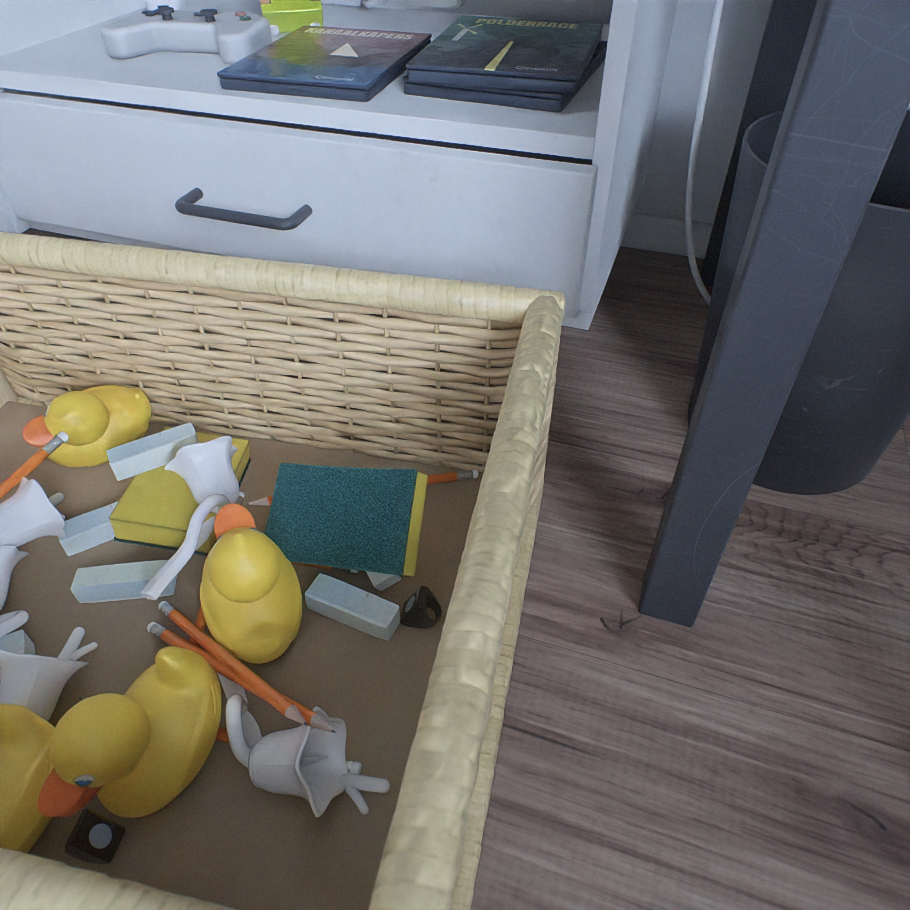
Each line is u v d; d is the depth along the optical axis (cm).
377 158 54.9
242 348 55.8
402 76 61.5
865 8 24.8
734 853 39.9
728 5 73.1
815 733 44.9
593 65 60.7
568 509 59.1
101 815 37.8
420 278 48.5
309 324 52.9
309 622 48.5
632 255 91.5
